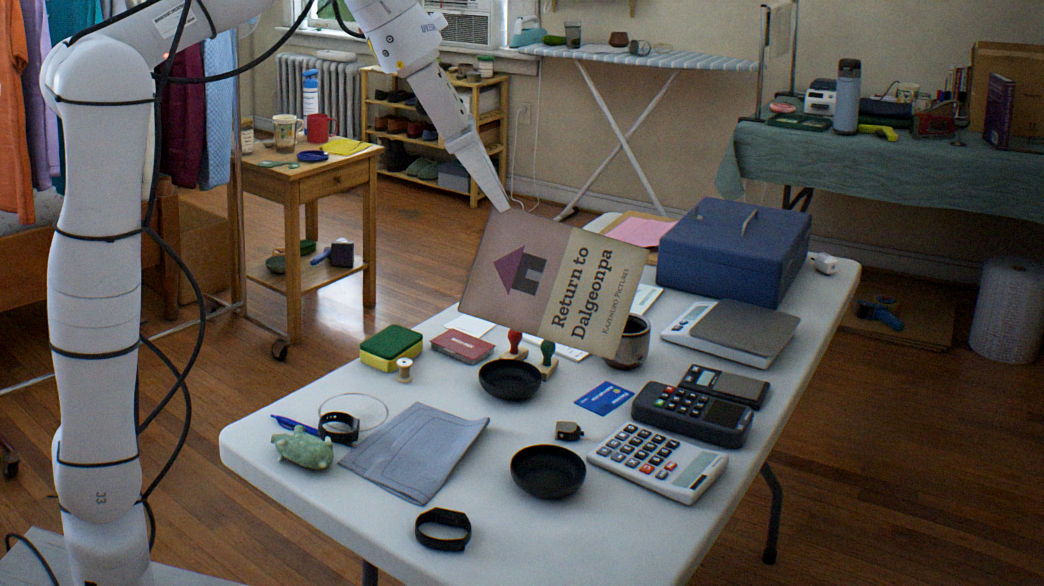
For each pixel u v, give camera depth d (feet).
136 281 2.412
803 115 8.518
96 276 2.302
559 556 2.484
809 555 4.700
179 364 8.258
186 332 8.997
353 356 8.421
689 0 11.290
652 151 11.846
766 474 4.714
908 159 7.110
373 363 3.929
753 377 3.525
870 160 7.402
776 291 4.158
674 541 2.476
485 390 3.599
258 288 10.218
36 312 9.392
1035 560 4.211
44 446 6.651
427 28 2.816
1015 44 7.596
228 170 7.552
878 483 5.319
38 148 6.346
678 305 4.403
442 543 2.559
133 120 2.324
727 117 10.954
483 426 3.275
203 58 7.570
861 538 4.748
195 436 6.927
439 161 14.887
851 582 4.347
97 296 2.304
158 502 5.951
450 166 13.530
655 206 10.990
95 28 2.393
